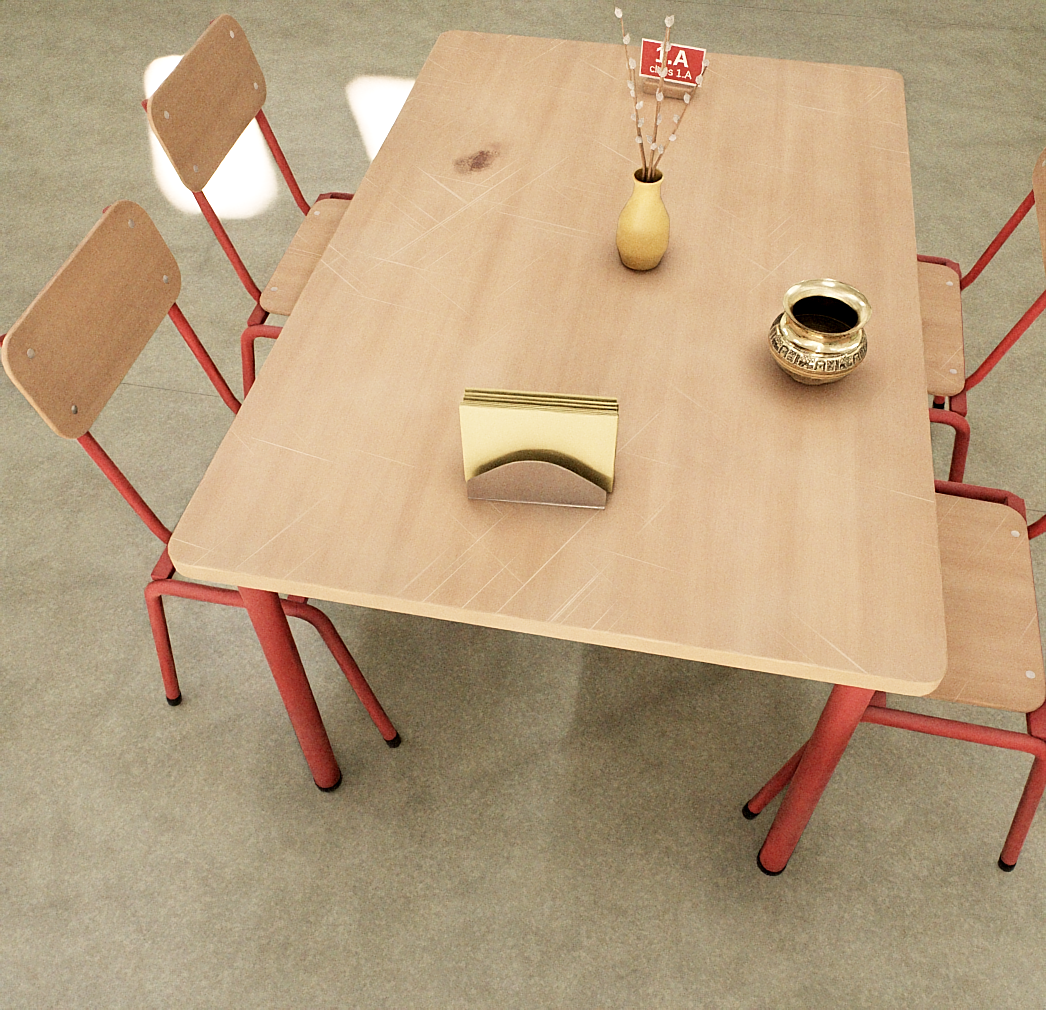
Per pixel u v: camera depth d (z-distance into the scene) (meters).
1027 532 1.409
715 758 1.600
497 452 1.079
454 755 1.604
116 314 1.305
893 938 1.425
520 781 1.576
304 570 1.049
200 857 1.501
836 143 1.568
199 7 3.269
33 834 1.524
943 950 1.415
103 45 3.107
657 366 1.246
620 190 1.488
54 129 2.798
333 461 1.146
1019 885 1.472
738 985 1.386
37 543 1.876
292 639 1.266
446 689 1.680
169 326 2.267
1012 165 2.674
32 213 2.544
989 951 1.414
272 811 1.546
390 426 1.181
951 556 1.381
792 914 1.447
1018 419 2.076
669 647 0.997
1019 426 2.063
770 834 1.412
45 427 2.067
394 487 1.121
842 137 1.579
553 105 1.642
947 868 1.488
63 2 3.294
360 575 1.045
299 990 1.383
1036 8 3.253
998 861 1.479
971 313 2.290
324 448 1.159
